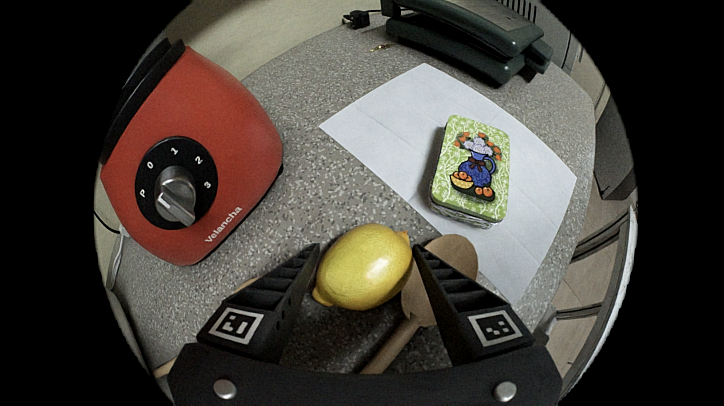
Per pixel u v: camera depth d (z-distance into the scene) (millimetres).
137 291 177
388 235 134
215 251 190
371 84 254
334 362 146
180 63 82
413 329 139
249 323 62
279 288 97
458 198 159
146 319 161
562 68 306
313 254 131
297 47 327
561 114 219
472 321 65
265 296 84
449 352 68
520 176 188
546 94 236
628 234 171
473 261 153
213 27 194
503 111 222
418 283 158
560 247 156
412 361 141
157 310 167
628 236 169
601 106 459
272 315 69
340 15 344
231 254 187
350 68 274
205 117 114
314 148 222
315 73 278
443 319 81
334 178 205
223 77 124
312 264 128
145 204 99
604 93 376
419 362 140
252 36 265
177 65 81
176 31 136
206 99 111
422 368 138
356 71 269
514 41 159
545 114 219
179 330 158
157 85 74
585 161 187
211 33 201
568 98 235
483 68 222
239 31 239
